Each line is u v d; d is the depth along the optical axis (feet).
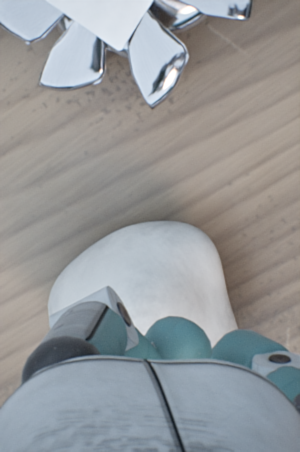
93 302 0.794
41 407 0.611
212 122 1.276
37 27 1.203
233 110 1.268
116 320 0.782
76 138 1.314
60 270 1.356
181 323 0.895
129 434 0.581
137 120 1.294
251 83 1.257
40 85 1.223
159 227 1.222
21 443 0.597
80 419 0.593
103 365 0.637
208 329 1.188
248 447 0.589
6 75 1.314
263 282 1.306
